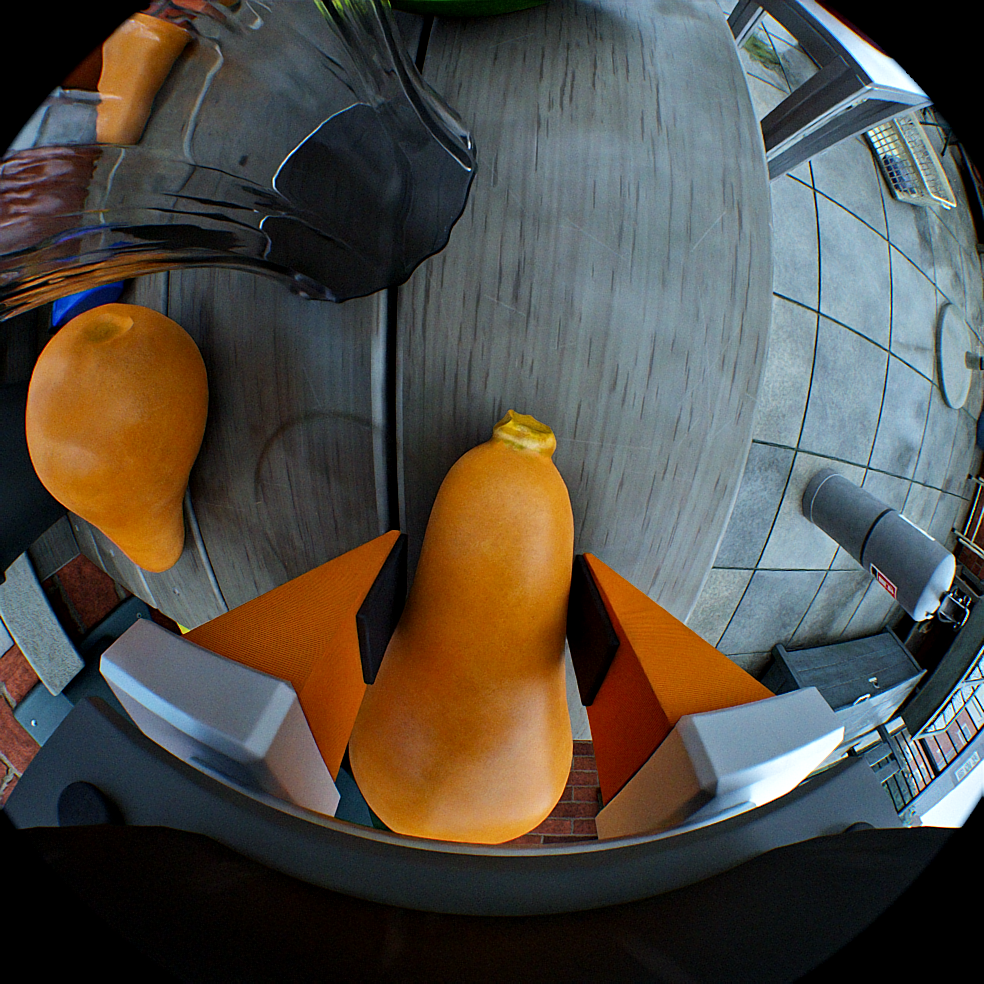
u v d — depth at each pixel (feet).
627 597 0.213
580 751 3.964
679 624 0.183
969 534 1.979
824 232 1.799
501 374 0.265
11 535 0.200
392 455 0.327
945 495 2.239
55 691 0.336
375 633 0.197
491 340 0.257
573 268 0.227
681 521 0.287
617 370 0.251
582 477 0.287
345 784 1.026
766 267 0.193
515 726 0.199
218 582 0.427
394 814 0.187
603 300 0.233
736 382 0.236
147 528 0.262
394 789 0.191
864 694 2.308
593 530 0.303
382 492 0.322
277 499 0.343
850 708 2.196
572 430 0.273
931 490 2.325
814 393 2.482
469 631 0.202
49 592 0.470
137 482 0.195
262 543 0.373
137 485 0.196
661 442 0.265
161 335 0.197
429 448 0.296
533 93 0.167
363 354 0.273
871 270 1.740
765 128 0.589
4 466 0.178
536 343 0.253
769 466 2.853
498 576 0.202
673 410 0.254
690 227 0.197
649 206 0.197
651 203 0.195
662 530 0.293
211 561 0.410
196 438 0.257
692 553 0.297
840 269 1.901
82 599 0.621
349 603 0.173
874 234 1.522
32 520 0.263
